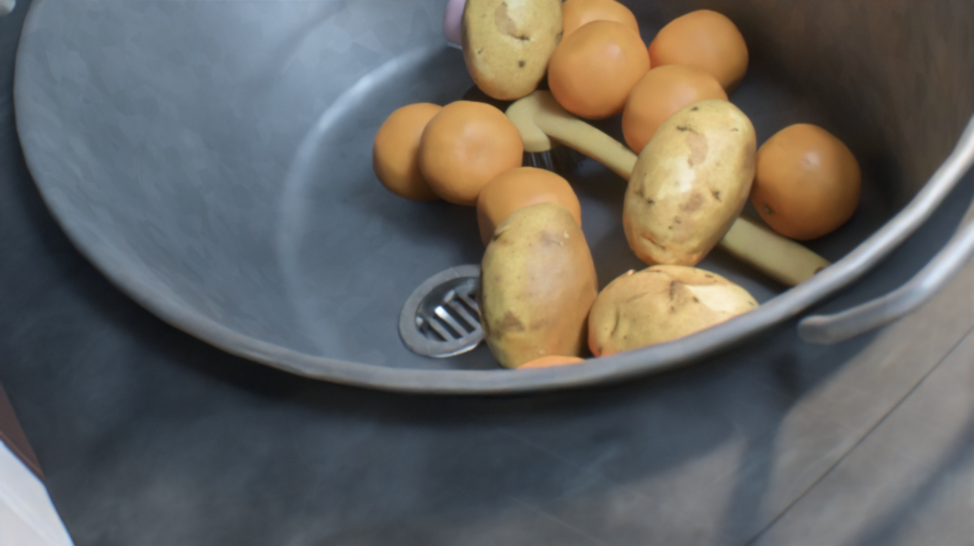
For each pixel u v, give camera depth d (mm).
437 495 400
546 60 777
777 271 639
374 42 927
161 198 730
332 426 441
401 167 775
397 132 781
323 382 461
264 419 456
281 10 906
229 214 792
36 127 653
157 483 448
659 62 756
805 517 341
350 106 916
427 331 737
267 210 833
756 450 368
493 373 404
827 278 380
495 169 733
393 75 926
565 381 393
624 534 362
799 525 340
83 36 778
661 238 624
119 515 440
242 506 425
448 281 746
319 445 436
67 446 480
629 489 375
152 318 525
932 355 367
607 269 707
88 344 526
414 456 417
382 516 401
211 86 853
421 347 710
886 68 633
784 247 646
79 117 710
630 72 739
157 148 771
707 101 661
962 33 519
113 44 799
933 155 560
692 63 744
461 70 907
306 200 854
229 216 790
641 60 745
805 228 640
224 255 737
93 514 445
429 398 436
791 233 647
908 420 353
